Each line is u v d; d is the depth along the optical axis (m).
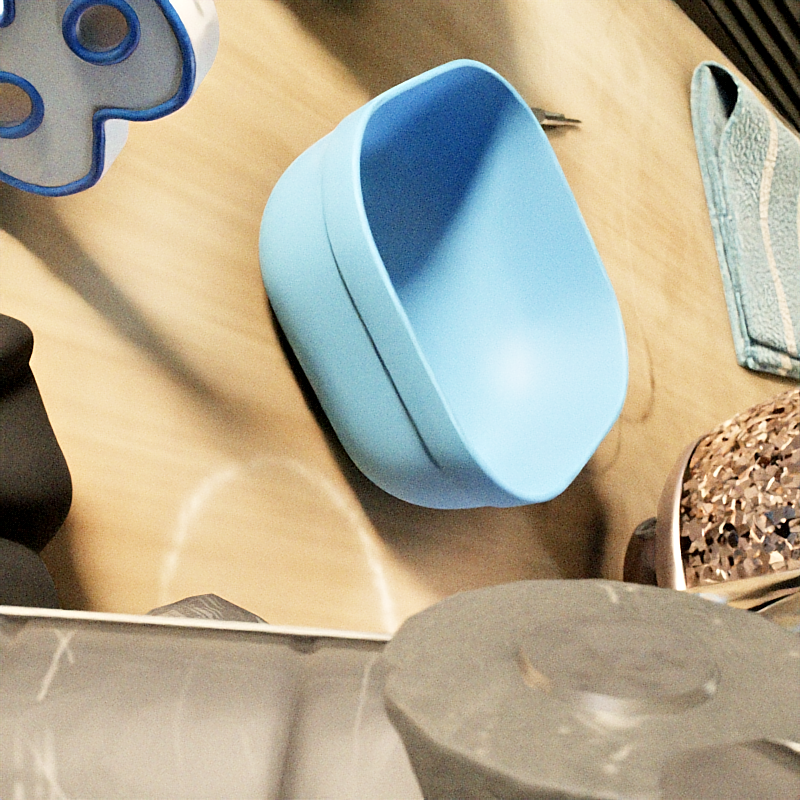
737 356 0.525
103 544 0.234
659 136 0.520
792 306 0.578
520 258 0.342
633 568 0.393
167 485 0.251
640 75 0.520
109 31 0.198
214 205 0.284
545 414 0.333
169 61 0.197
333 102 0.334
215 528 0.259
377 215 0.326
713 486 0.358
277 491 0.277
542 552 0.360
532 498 0.274
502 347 0.347
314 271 0.261
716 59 0.606
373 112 0.263
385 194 0.330
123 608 0.234
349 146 0.256
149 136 0.273
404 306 0.326
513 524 0.352
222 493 0.263
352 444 0.280
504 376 0.345
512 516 0.352
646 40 0.536
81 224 0.251
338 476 0.295
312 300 0.264
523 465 0.308
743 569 0.339
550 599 0.051
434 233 0.340
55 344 0.237
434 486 0.274
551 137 0.436
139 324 0.256
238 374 0.276
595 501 0.394
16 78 0.207
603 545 0.390
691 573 0.353
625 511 0.408
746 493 0.346
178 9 0.190
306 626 0.273
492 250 0.343
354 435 0.277
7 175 0.224
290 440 0.284
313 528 0.283
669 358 0.469
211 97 0.293
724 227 0.544
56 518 0.191
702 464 0.369
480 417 0.333
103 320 0.249
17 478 0.182
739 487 0.349
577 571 0.373
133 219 0.263
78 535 0.230
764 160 0.577
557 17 0.467
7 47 0.203
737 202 0.553
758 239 0.565
